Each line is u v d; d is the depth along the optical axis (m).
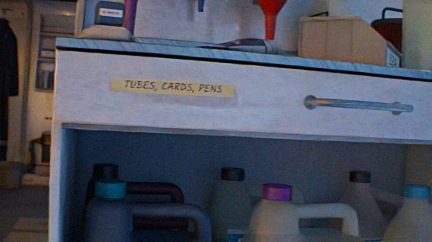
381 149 1.041
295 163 0.993
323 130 0.598
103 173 0.802
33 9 4.992
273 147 0.981
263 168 0.977
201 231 0.662
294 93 0.588
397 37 0.868
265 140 0.976
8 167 4.389
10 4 4.937
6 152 4.960
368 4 1.017
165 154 0.929
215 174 0.954
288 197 0.685
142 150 0.918
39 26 4.766
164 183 0.847
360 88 0.609
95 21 0.703
